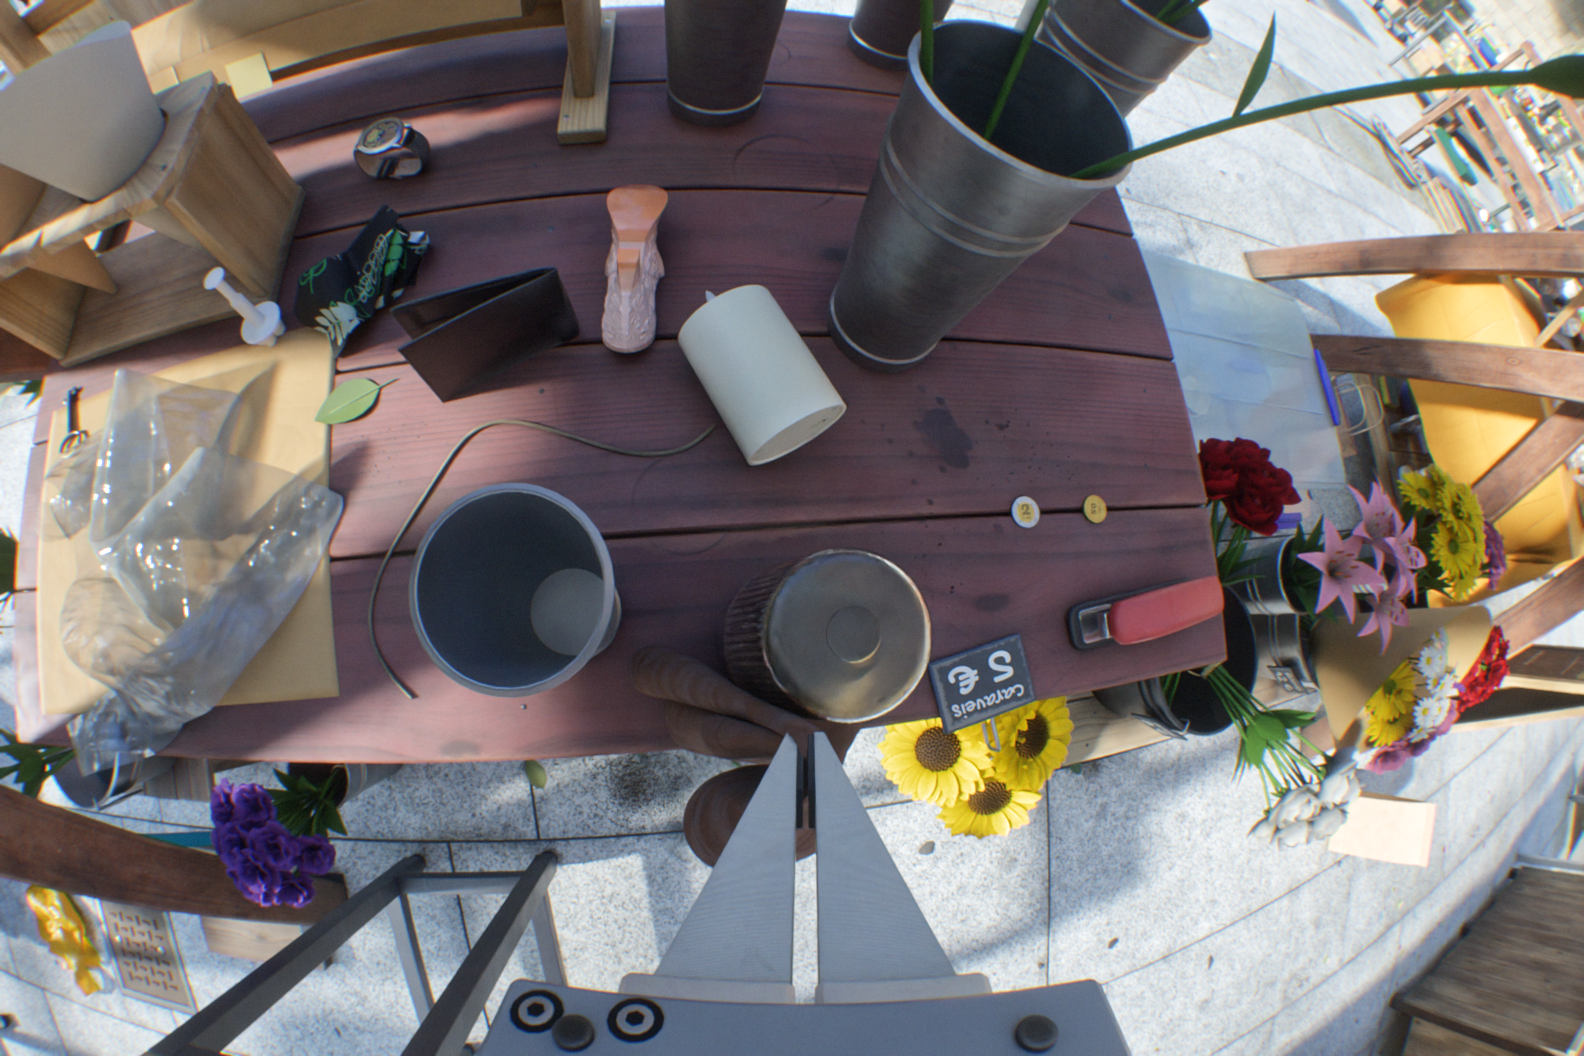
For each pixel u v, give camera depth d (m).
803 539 0.440
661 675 0.324
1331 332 1.608
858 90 0.515
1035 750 0.770
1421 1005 1.176
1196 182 1.576
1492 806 1.555
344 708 0.371
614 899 1.036
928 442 0.466
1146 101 1.612
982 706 0.440
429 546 0.240
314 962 0.559
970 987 0.093
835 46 0.520
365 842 0.968
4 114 0.103
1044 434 0.485
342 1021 0.888
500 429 0.416
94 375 0.352
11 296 0.246
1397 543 0.556
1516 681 0.752
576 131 0.440
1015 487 0.473
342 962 0.914
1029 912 1.155
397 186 0.426
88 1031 0.687
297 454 0.386
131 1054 0.716
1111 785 1.222
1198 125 1.653
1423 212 2.090
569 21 0.356
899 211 0.294
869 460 0.456
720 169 0.473
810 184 0.484
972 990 0.092
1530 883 1.366
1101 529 0.482
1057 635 0.462
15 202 0.183
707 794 0.257
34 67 0.100
